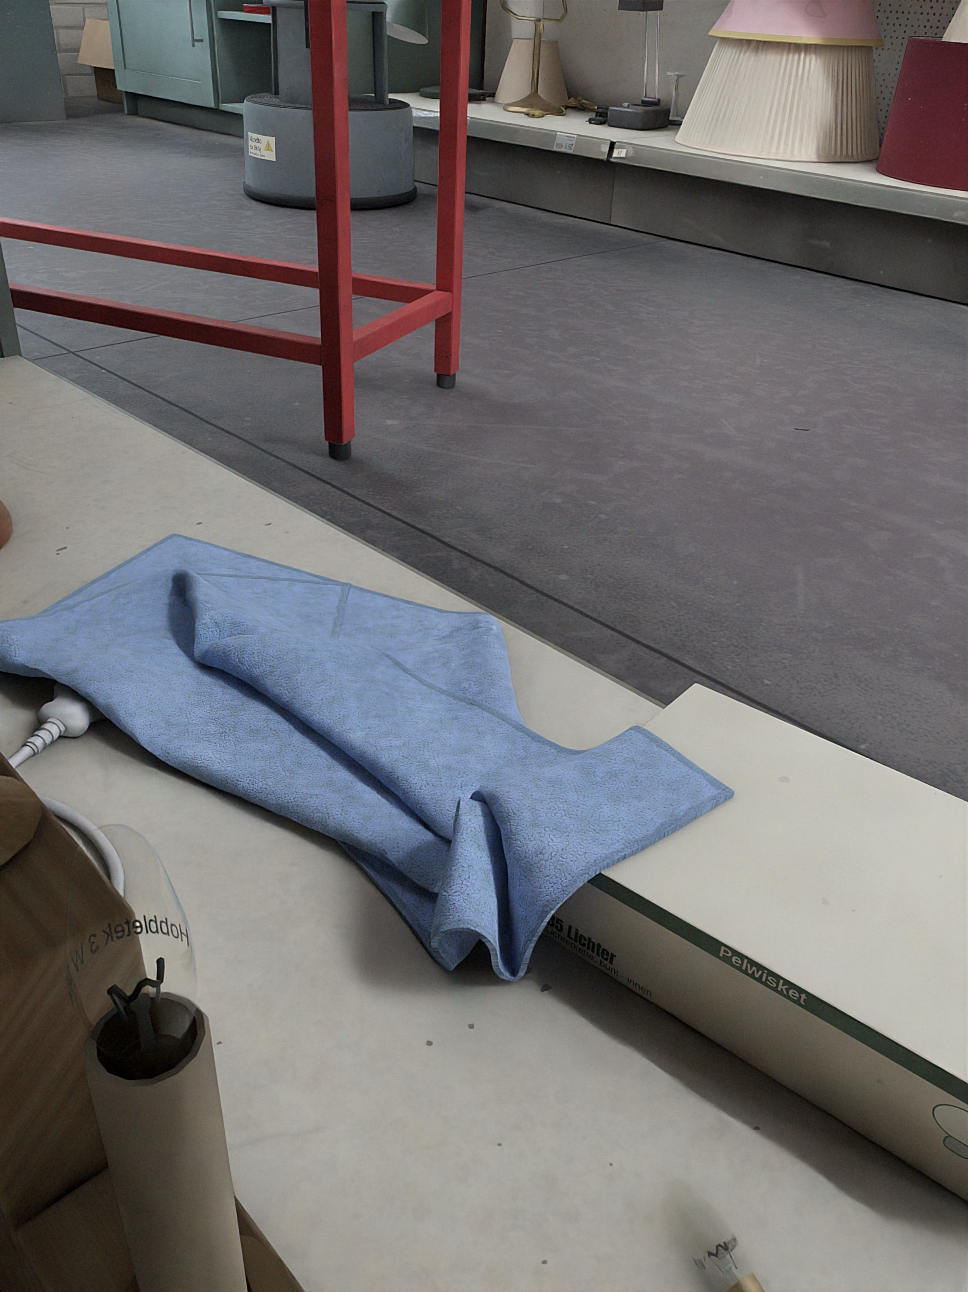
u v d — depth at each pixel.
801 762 0.414
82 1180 0.180
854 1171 0.318
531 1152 0.319
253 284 1.908
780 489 1.228
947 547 1.117
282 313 1.757
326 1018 0.356
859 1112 0.325
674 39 2.824
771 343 1.739
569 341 1.695
